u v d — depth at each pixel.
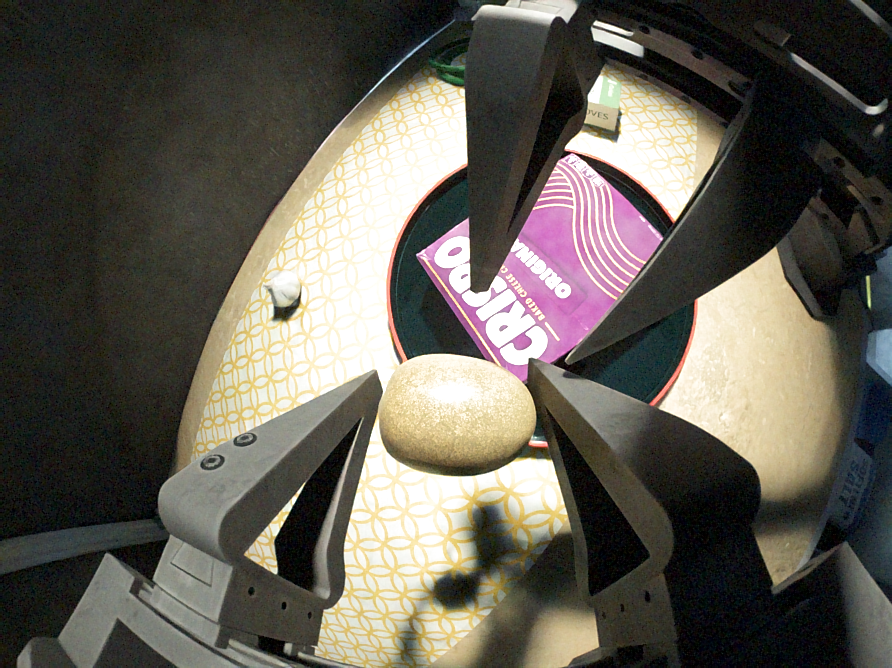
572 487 0.066
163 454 0.401
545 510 0.281
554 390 0.075
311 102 0.421
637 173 0.344
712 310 0.284
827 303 0.211
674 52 0.056
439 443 0.077
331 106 0.461
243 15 0.209
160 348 0.360
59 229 0.140
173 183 0.286
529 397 0.087
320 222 0.439
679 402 0.273
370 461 0.336
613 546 0.054
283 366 0.393
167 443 0.409
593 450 0.053
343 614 0.286
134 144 0.197
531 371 0.097
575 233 0.271
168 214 0.300
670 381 0.262
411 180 0.418
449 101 0.449
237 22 0.210
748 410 0.242
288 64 0.335
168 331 0.369
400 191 0.417
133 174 0.218
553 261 0.275
